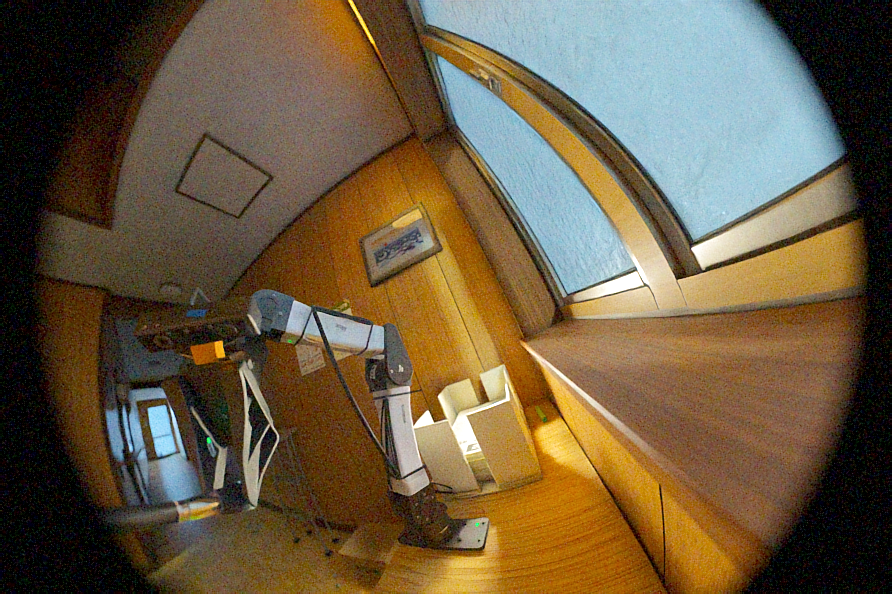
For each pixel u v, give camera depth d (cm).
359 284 103.2
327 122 82.1
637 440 6.9
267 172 87.2
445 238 94.5
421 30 38.3
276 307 22.5
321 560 51.9
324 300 108.5
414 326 91.2
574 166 24.1
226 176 71.2
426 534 22.6
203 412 9.7
